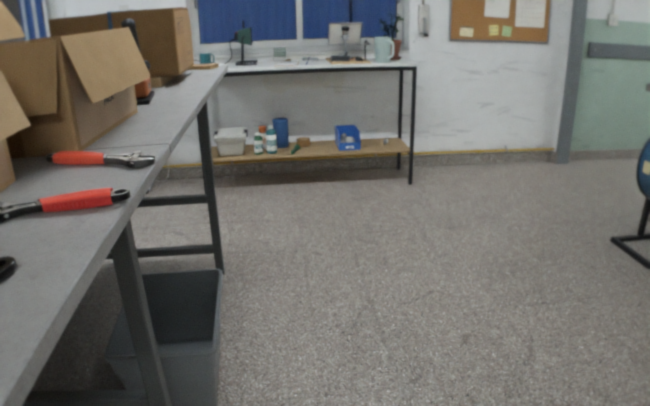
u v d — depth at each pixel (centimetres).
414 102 326.8
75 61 75.9
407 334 191.6
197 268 243.5
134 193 62.3
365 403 157.5
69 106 77.6
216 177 373.3
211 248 232.2
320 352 182.7
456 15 345.6
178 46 152.4
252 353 182.5
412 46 352.7
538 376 165.0
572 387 158.4
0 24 96.3
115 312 207.0
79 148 81.3
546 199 320.1
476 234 273.3
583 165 388.9
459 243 263.6
